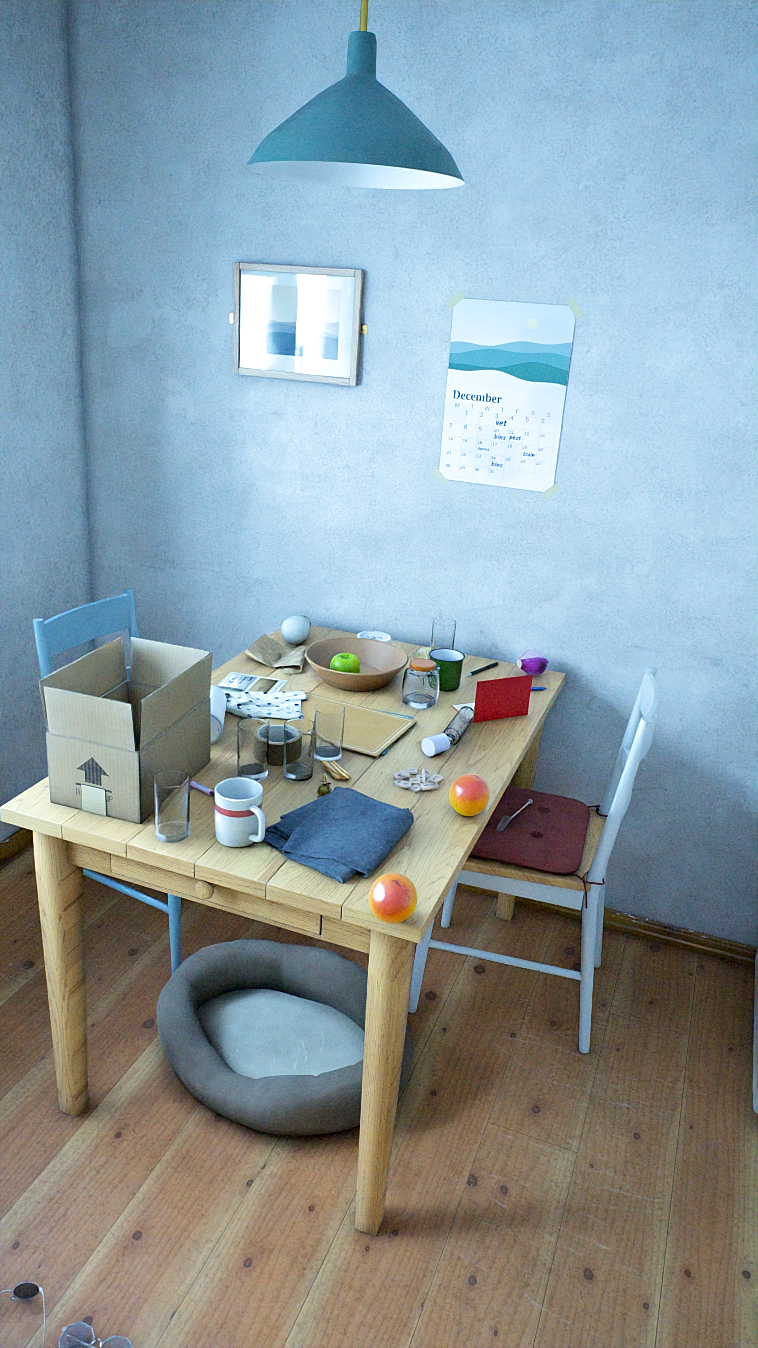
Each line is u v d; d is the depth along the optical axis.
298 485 2.663
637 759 2.006
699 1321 1.690
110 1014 2.296
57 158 2.542
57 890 1.804
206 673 1.845
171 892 1.726
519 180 2.219
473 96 2.198
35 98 2.431
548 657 2.559
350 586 2.703
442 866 1.642
